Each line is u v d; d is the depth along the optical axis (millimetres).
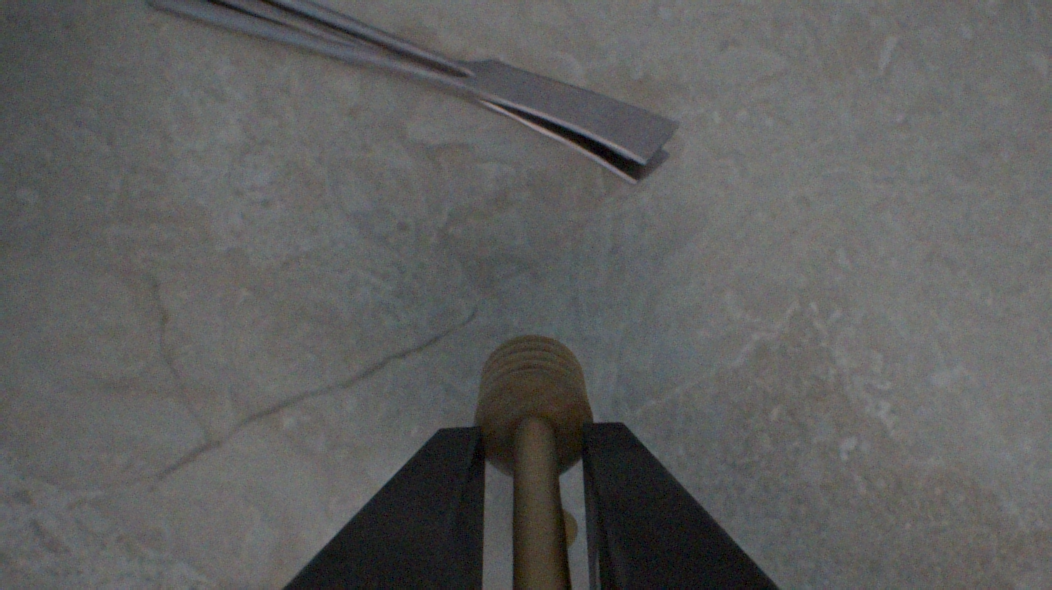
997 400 381
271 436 326
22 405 312
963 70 405
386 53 357
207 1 347
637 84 375
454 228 351
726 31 387
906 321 380
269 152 342
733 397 360
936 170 394
